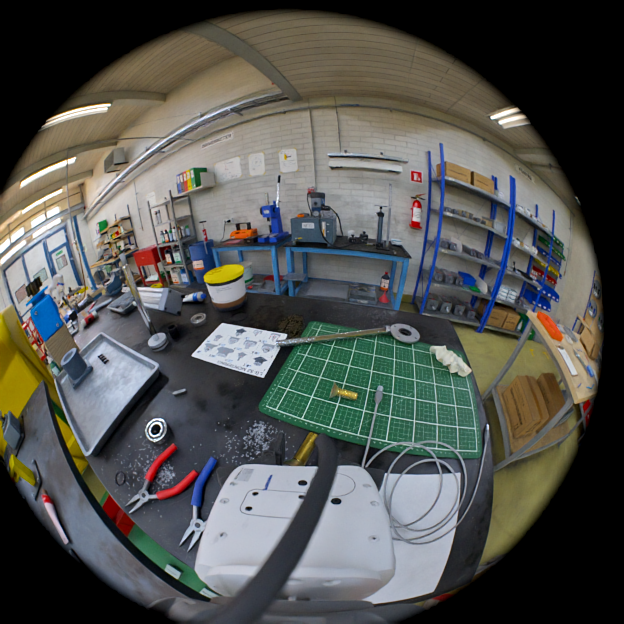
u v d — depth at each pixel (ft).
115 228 10.997
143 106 3.818
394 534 0.431
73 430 0.697
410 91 1.915
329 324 1.738
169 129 5.494
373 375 1.236
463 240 5.135
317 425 0.994
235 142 5.770
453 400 0.945
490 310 4.829
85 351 1.540
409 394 1.066
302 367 1.356
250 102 3.917
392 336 1.553
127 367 1.406
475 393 0.937
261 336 1.681
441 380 1.097
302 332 1.691
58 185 4.753
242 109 4.428
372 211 6.119
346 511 0.216
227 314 2.019
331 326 1.713
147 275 12.681
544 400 1.355
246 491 0.282
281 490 0.288
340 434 0.933
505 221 3.580
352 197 6.071
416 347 1.397
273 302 2.150
